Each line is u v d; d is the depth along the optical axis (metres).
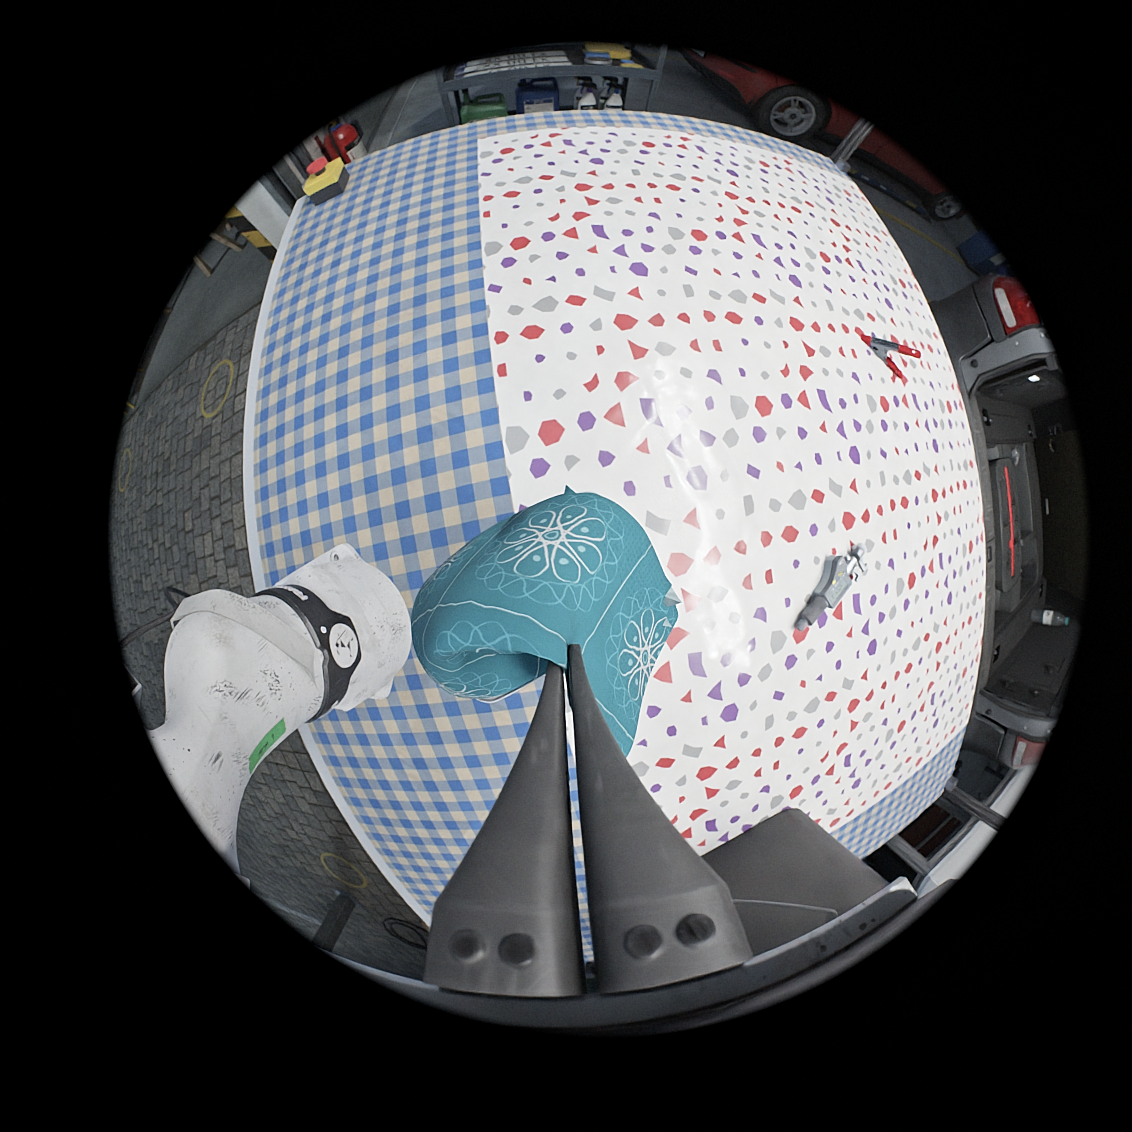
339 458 0.320
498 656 0.131
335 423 0.318
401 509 0.329
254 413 0.304
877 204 1.314
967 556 0.415
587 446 0.345
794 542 0.369
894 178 1.252
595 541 0.129
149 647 0.869
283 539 0.312
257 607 0.152
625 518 0.145
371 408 0.323
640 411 0.350
